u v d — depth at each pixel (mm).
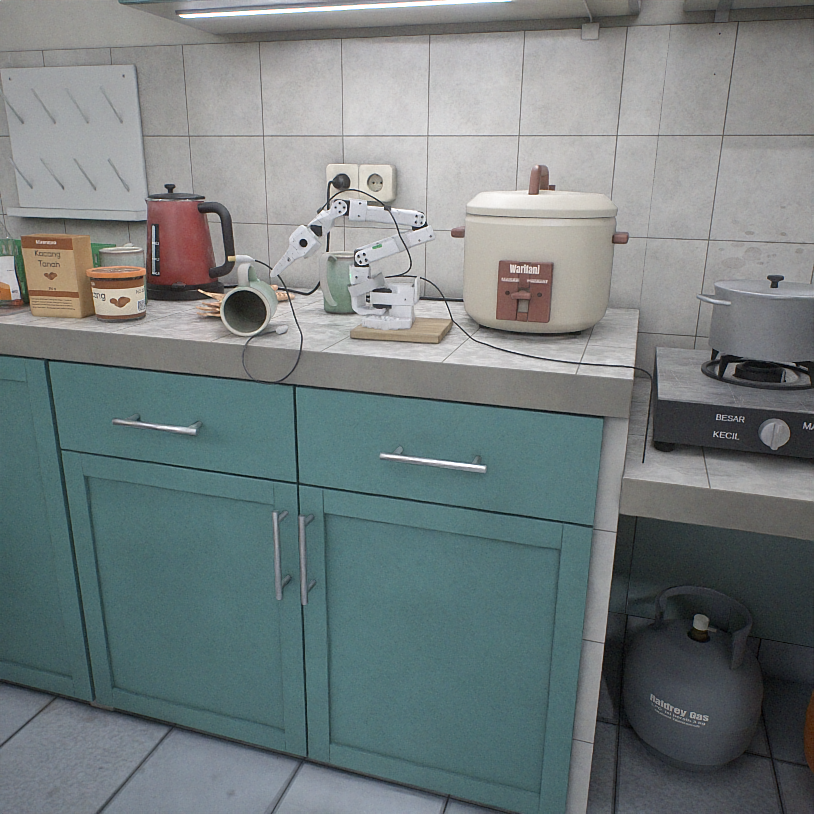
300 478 1251
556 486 1116
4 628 1604
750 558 1663
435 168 1616
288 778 1422
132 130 1797
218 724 1481
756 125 1411
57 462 1407
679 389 1184
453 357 1141
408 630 1284
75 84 1807
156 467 1338
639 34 1425
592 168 1520
